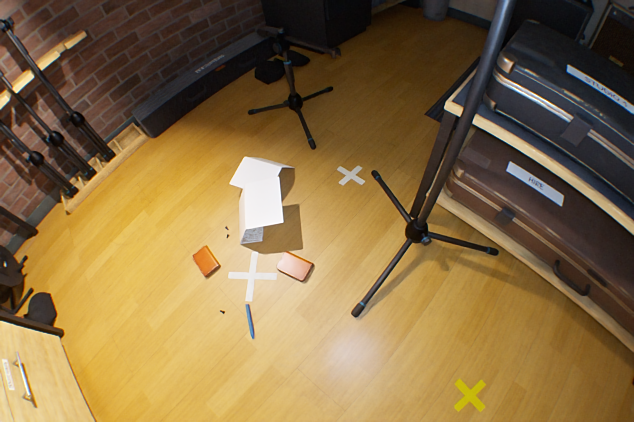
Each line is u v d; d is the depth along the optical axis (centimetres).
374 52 154.6
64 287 95.2
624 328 48.9
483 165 67.2
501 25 26.0
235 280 90.2
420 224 76.3
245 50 144.6
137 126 144.0
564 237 54.0
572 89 33.4
